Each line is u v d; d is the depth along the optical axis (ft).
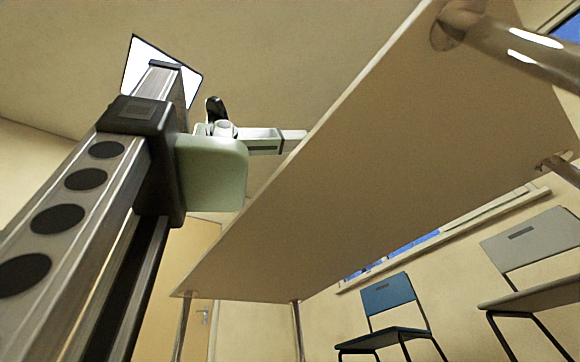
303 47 7.430
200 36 6.873
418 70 1.601
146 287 2.276
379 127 1.898
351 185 2.389
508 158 2.416
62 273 1.216
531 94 1.888
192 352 6.926
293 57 7.596
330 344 7.739
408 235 3.389
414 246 6.682
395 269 6.811
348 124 1.833
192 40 6.918
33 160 7.571
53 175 1.580
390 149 2.095
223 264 3.249
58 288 1.172
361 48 7.708
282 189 2.284
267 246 3.065
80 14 6.288
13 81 7.204
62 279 1.199
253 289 4.079
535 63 1.000
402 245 3.610
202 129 4.068
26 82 7.251
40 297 1.140
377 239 3.356
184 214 3.080
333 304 8.139
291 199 2.419
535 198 5.028
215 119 4.473
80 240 1.336
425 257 6.288
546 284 2.865
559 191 4.851
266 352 8.129
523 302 3.219
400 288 5.247
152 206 2.657
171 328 6.960
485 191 2.804
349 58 7.873
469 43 1.291
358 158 2.120
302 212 2.617
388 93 1.690
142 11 6.355
